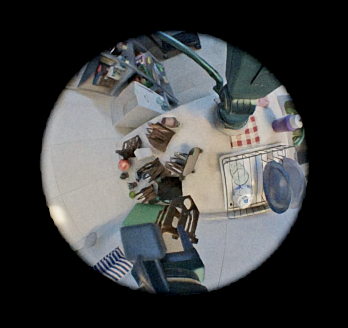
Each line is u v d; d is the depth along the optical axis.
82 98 0.385
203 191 0.454
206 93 1.003
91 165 0.479
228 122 0.245
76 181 0.363
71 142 0.353
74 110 0.347
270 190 0.244
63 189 0.273
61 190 0.260
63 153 0.301
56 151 0.257
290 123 0.132
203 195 0.458
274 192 0.214
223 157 0.379
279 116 0.213
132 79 0.868
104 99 0.577
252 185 0.337
